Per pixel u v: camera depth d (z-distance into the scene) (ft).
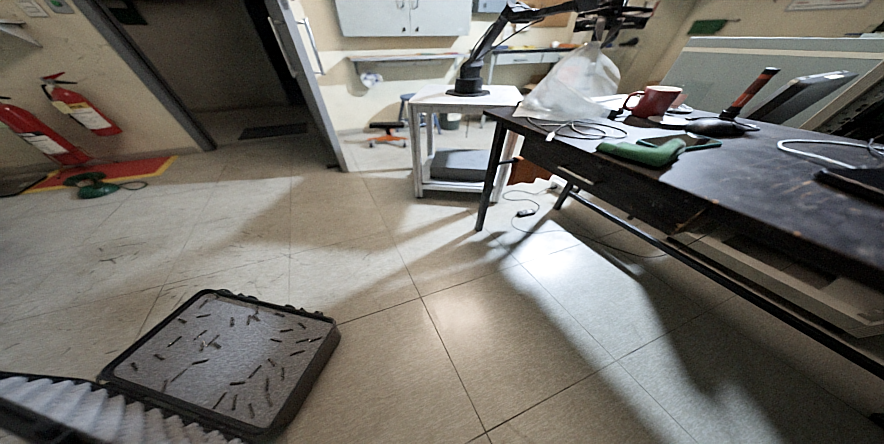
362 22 5.719
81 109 5.121
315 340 2.286
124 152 6.285
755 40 3.538
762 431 2.013
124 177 5.670
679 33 9.862
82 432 1.115
